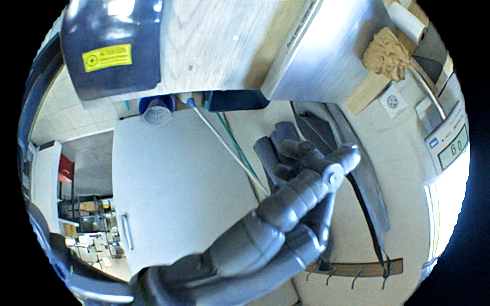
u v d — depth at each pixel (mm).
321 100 338
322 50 192
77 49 71
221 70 233
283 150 104
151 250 738
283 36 203
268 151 739
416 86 211
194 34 159
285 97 282
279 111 847
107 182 2004
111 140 1301
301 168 108
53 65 154
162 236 822
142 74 159
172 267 59
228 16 150
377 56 178
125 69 138
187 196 1033
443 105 126
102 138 1201
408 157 279
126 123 1141
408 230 242
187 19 136
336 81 282
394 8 104
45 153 611
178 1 108
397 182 318
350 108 447
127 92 172
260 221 56
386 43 140
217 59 211
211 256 57
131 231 751
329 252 518
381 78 309
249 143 1234
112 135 1253
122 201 830
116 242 2014
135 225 786
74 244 1417
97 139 1168
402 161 301
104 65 116
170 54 171
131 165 989
